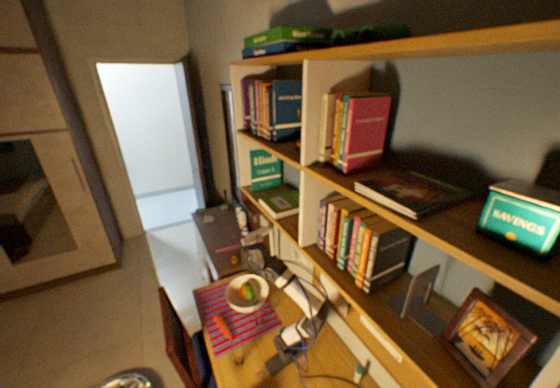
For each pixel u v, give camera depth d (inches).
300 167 31.63
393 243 27.01
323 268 32.43
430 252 28.42
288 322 53.08
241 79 47.41
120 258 115.52
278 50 32.44
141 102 152.29
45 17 87.59
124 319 87.96
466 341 21.62
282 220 43.04
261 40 35.59
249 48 39.47
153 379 70.64
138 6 99.72
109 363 74.62
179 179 180.26
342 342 49.08
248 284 57.04
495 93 20.29
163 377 71.09
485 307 20.63
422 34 24.52
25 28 72.14
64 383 69.86
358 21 30.73
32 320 87.82
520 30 11.66
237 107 49.02
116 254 109.39
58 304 93.87
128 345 79.53
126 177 120.73
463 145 23.15
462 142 23.17
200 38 94.25
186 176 181.80
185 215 152.21
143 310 91.26
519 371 21.15
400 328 24.77
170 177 176.81
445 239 17.30
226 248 74.79
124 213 126.28
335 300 47.87
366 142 27.28
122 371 72.59
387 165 31.10
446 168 24.92
